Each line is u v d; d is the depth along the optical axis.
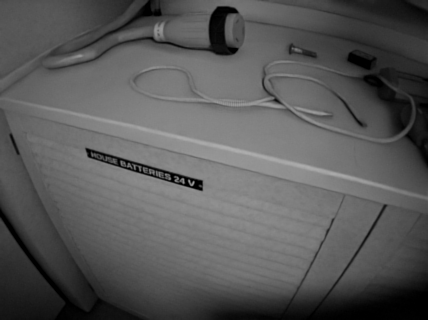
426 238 0.294
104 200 0.507
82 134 0.410
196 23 0.483
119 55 0.528
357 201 0.305
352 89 0.429
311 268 0.404
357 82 0.451
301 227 0.370
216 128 0.337
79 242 0.680
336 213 0.328
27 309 0.701
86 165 0.463
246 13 0.716
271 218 0.381
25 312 0.692
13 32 0.459
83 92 0.413
